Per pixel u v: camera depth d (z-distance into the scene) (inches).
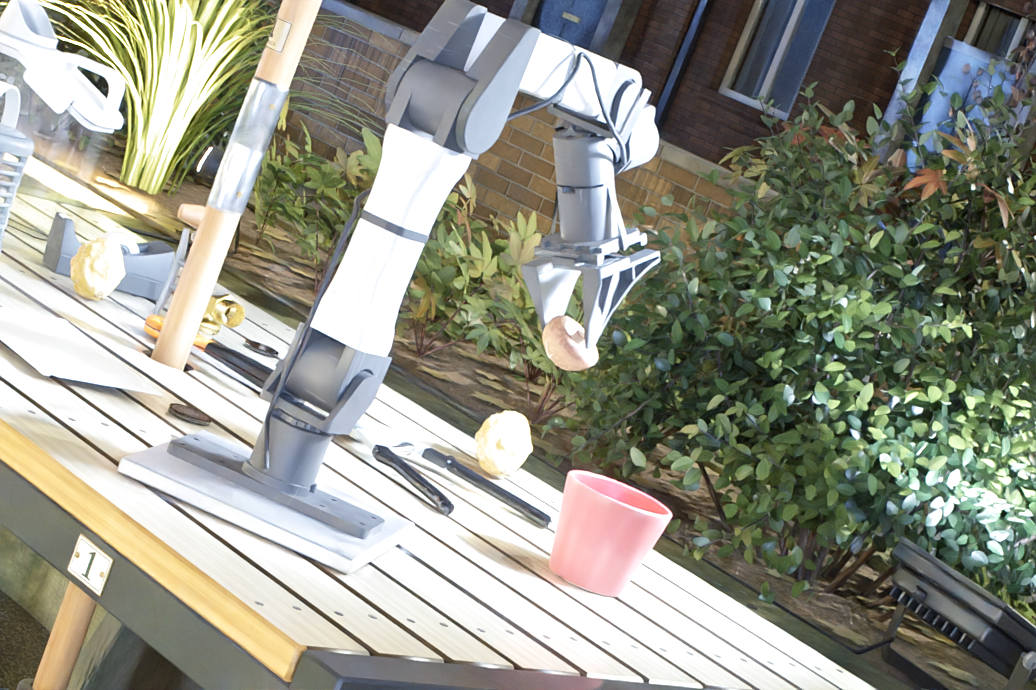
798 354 123.93
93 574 78.22
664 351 124.24
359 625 75.45
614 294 92.41
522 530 97.35
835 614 128.15
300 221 167.77
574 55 85.20
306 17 97.09
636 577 97.33
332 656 71.19
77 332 98.27
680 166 392.04
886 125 125.16
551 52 83.92
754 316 132.81
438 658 75.37
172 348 101.21
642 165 397.62
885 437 117.33
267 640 71.93
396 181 81.65
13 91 99.28
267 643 71.93
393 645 74.81
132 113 175.16
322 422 82.82
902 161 134.23
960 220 125.76
